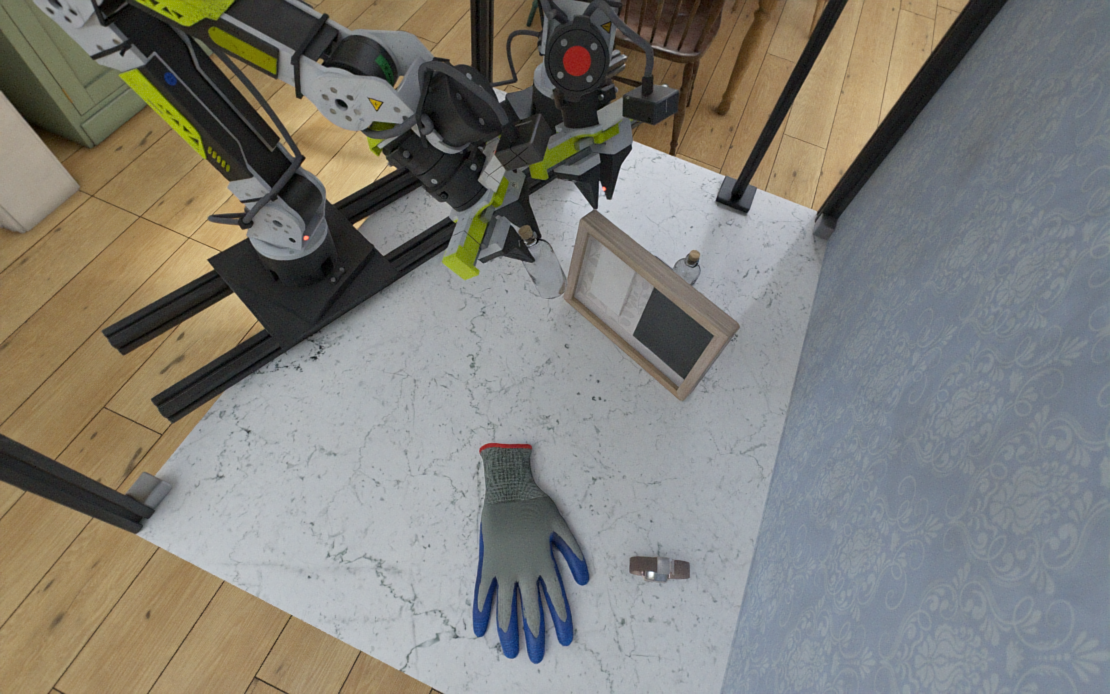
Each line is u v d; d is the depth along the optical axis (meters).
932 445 0.450
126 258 1.835
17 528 1.428
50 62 1.810
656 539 0.720
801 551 0.595
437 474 0.731
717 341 0.679
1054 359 0.362
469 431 0.763
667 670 0.651
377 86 0.481
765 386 0.845
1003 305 0.436
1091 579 0.278
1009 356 0.405
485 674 0.630
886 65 2.814
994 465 0.374
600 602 0.678
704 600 0.691
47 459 0.508
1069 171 0.426
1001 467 0.367
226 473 0.704
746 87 2.610
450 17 2.629
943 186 0.630
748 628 0.643
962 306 0.491
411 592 0.662
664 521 0.733
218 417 0.737
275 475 0.709
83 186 1.953
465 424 0.768
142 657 1.326
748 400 0.831
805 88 2.653
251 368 0.762
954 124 0.672
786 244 0.987
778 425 0.816
